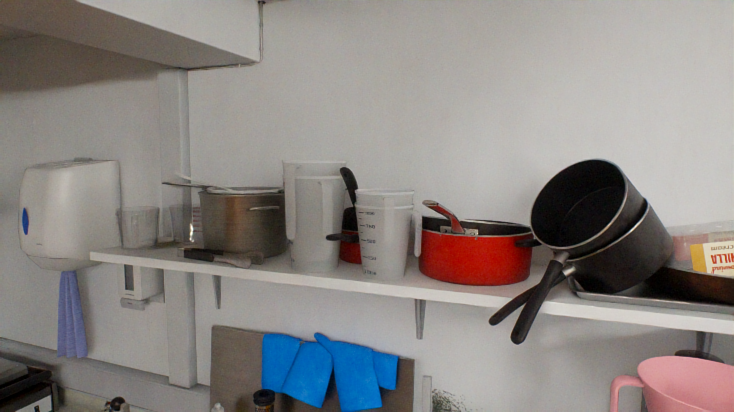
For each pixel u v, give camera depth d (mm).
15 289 1794
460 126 1123
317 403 1222
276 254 1152
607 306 775
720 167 941
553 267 785
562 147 1046
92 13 862
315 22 1236
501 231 885
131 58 1478
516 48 1062
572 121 1033
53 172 1377
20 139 1706
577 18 1011
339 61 1222
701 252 790
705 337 960
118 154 1534
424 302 1193
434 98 1140
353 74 1211
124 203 1543
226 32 1163
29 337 1789
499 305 831
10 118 1717
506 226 886
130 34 1011
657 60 964
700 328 721
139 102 1481
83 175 1411
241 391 1360
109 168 1495
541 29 1039
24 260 1759
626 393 1042
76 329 1514
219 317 1441
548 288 771
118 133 1526
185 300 1430
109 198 1496
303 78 1264
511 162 1088
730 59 919
